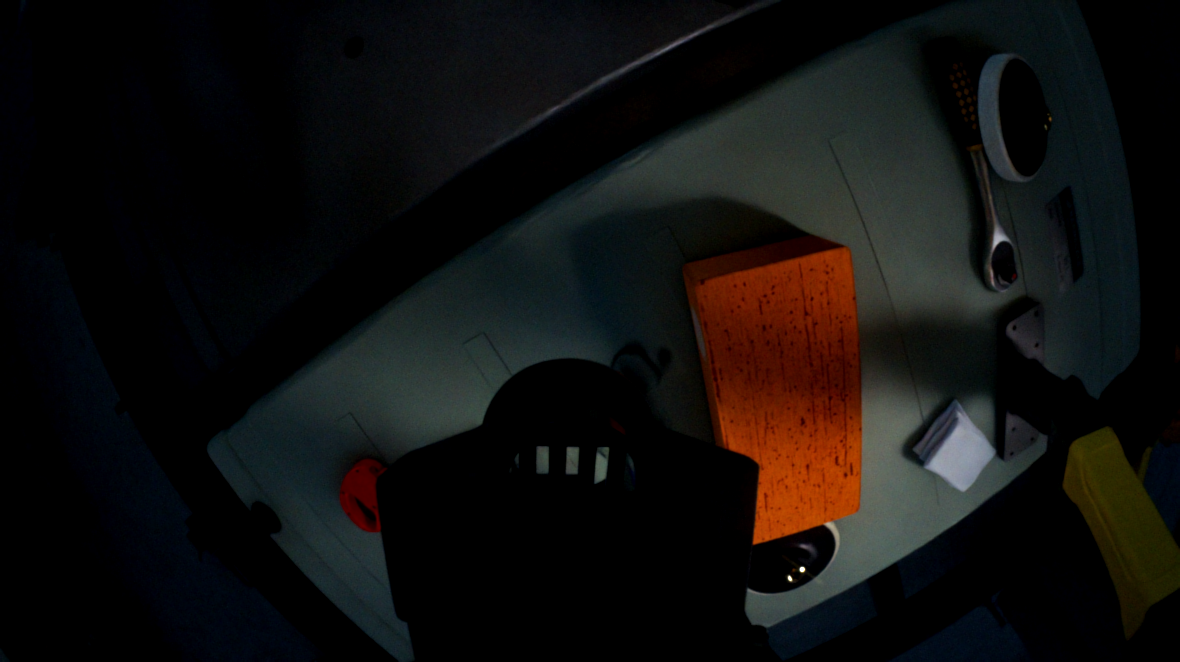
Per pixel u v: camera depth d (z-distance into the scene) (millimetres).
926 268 378
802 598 488
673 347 399
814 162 356
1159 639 80
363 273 457
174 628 1583
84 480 1261
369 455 432
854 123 346
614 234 374
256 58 319
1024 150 302
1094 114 324
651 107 414
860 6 378
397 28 320
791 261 311
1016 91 284
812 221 369
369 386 412
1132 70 282
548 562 100
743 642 120
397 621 516
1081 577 770
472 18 320
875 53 328
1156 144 297
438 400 414
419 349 401
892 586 589
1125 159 333
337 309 468
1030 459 442
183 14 295
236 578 1304
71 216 351
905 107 339
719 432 363
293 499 462
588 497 106
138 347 441
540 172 431
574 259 379
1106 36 298
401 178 354
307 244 368
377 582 494
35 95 270
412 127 343
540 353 401
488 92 337
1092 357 404
